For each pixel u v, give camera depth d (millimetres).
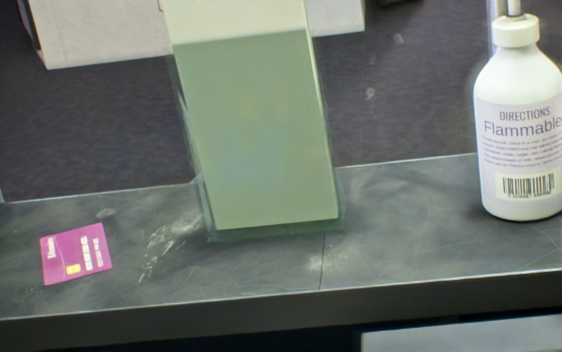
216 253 804
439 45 4524
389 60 4448
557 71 745
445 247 759
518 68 732
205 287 760
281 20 730
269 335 971
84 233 869
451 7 4991
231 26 734
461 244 759
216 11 729
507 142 746
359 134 3781
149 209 893
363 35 4811
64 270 816
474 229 776
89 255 832
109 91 4645
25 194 3754
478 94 752
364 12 5070
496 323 692
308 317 741
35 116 4496
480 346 672
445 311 730
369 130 3800
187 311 747
